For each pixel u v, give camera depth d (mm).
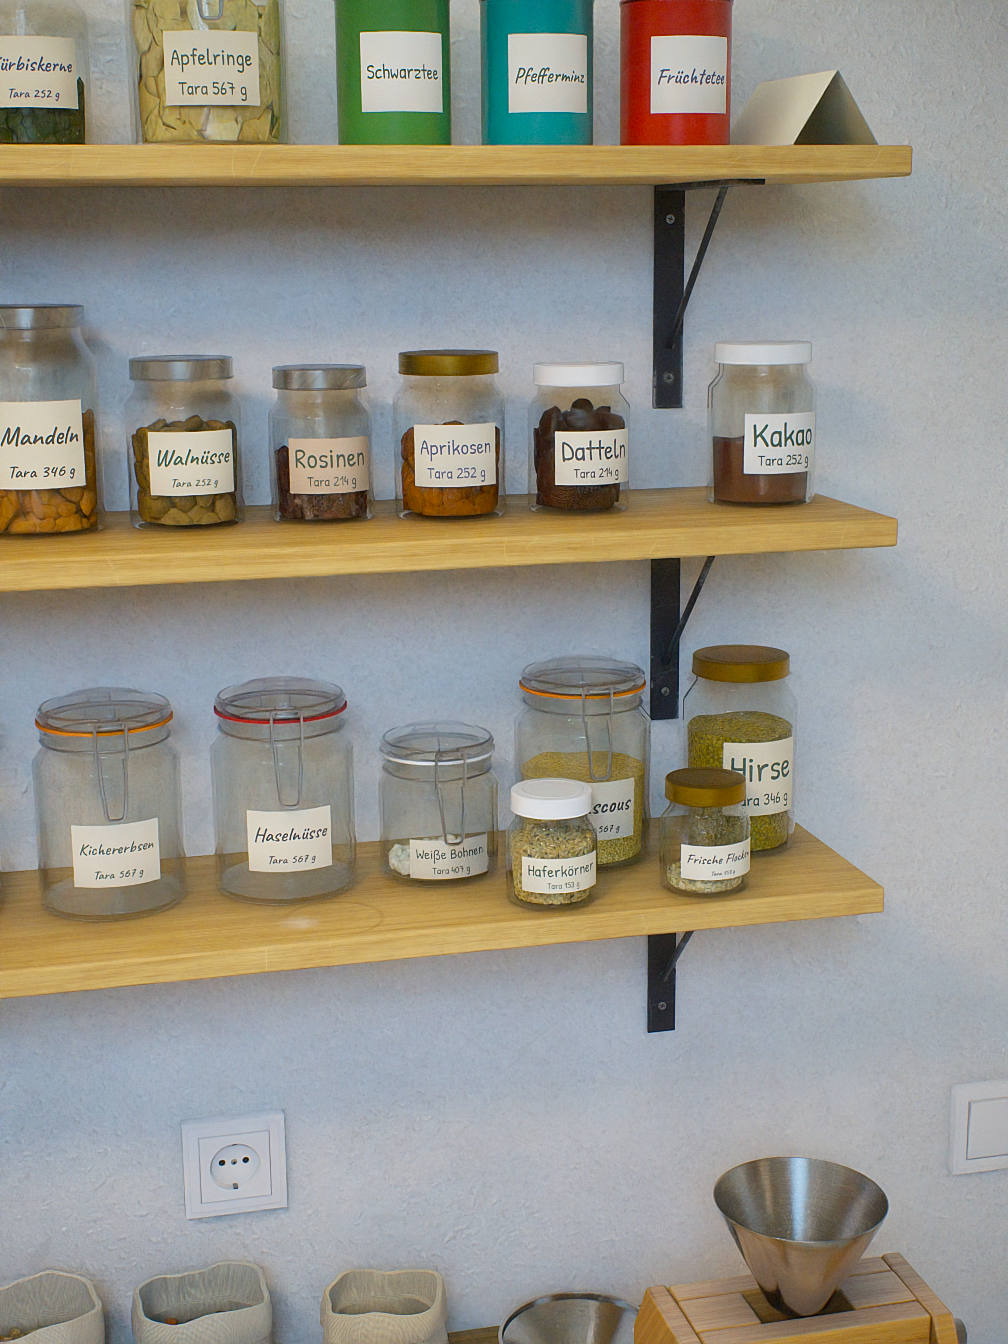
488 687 1514
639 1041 1612
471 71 1408
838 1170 1376
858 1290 1359
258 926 1330
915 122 1497
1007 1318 1763
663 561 1521
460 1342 1617
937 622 1595
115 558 1215
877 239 1510
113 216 1371
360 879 1425
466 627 1499
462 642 1501
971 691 1616
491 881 1418
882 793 1617
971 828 1644
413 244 1425
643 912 1355
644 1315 1371
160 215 1378
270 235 1400
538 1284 1639
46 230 1362
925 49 1487
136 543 1261
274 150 1184
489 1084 1588
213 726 1468
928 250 1522
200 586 1442
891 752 1610
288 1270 1581
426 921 1337
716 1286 1366
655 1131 1635
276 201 1395
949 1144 1705
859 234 1506
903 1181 1704
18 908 1371
